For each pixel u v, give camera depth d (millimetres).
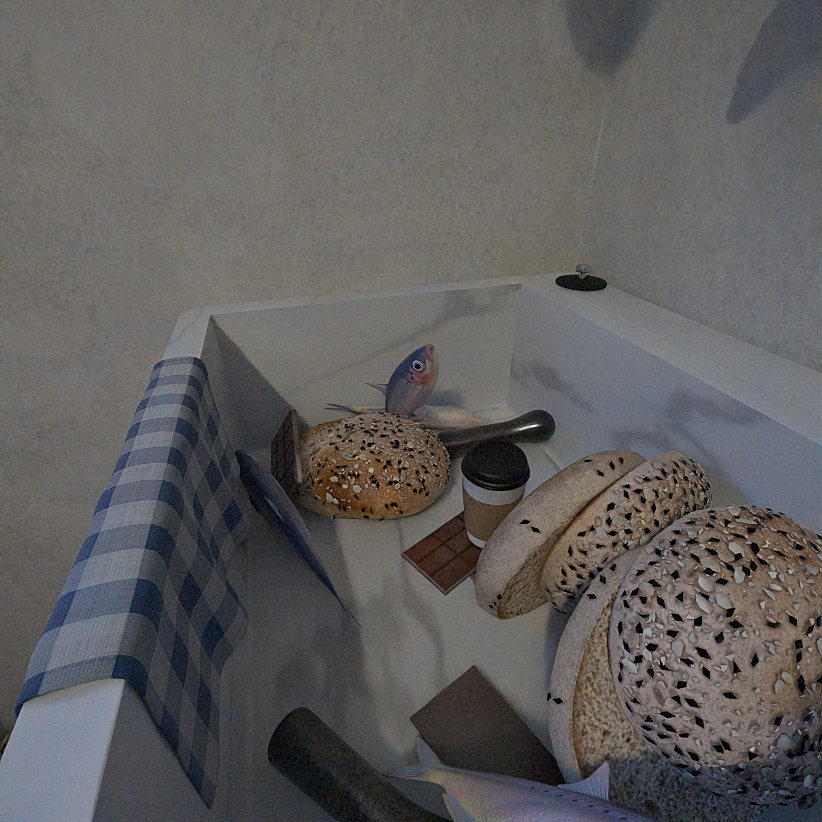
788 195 395
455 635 400
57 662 175
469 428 603
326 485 481
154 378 385
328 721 342
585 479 316
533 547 304
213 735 257
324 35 464
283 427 618
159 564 226
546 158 592
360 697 357
